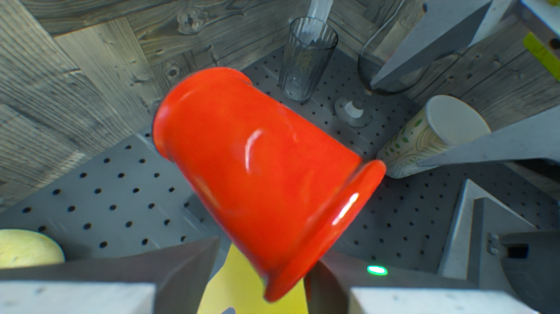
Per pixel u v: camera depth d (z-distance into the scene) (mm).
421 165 109
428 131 209
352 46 395
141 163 230
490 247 242
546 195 347
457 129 245
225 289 188
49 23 132
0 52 124
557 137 77
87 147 209
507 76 285
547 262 204
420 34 109
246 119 96
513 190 336
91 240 189
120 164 225
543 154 80
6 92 137
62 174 207
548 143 79
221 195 89
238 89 112
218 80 115
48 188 201
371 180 76
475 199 293
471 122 231
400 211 272
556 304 199
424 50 110
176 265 51
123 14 159
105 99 191
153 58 202
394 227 260
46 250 150
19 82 139
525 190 342
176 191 224
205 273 75
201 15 212
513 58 270
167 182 227
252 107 101
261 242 79
